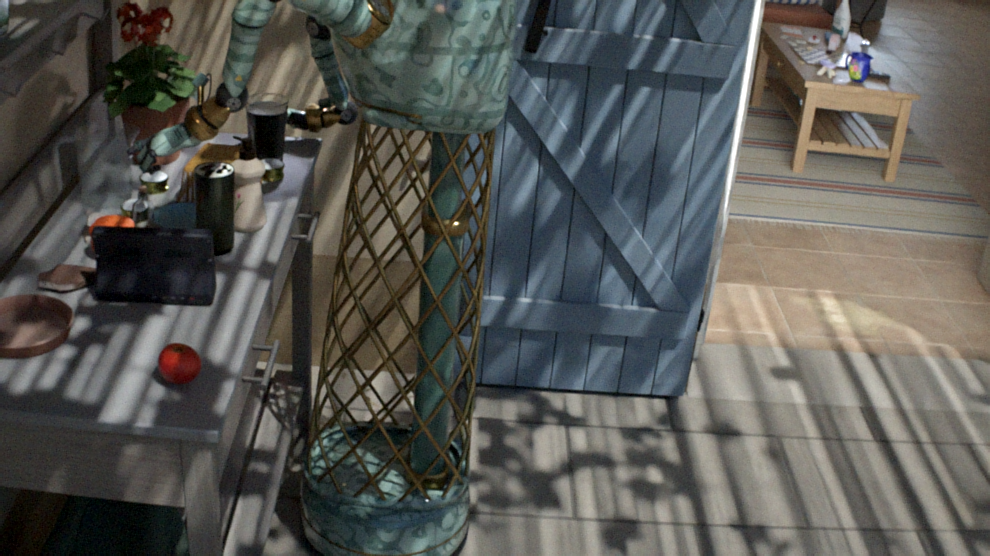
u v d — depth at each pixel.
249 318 1.851
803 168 5.085
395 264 3.184
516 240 3.082
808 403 3.347
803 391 3.399
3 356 1.676
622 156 2.968
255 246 2.080
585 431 3.149
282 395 2.747
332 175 3.065
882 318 3.863
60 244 2.028
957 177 5.200
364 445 2.709
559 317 3.164
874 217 4.652
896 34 7.669
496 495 2.870
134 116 2.300
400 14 2.032
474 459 2.998
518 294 3.157
